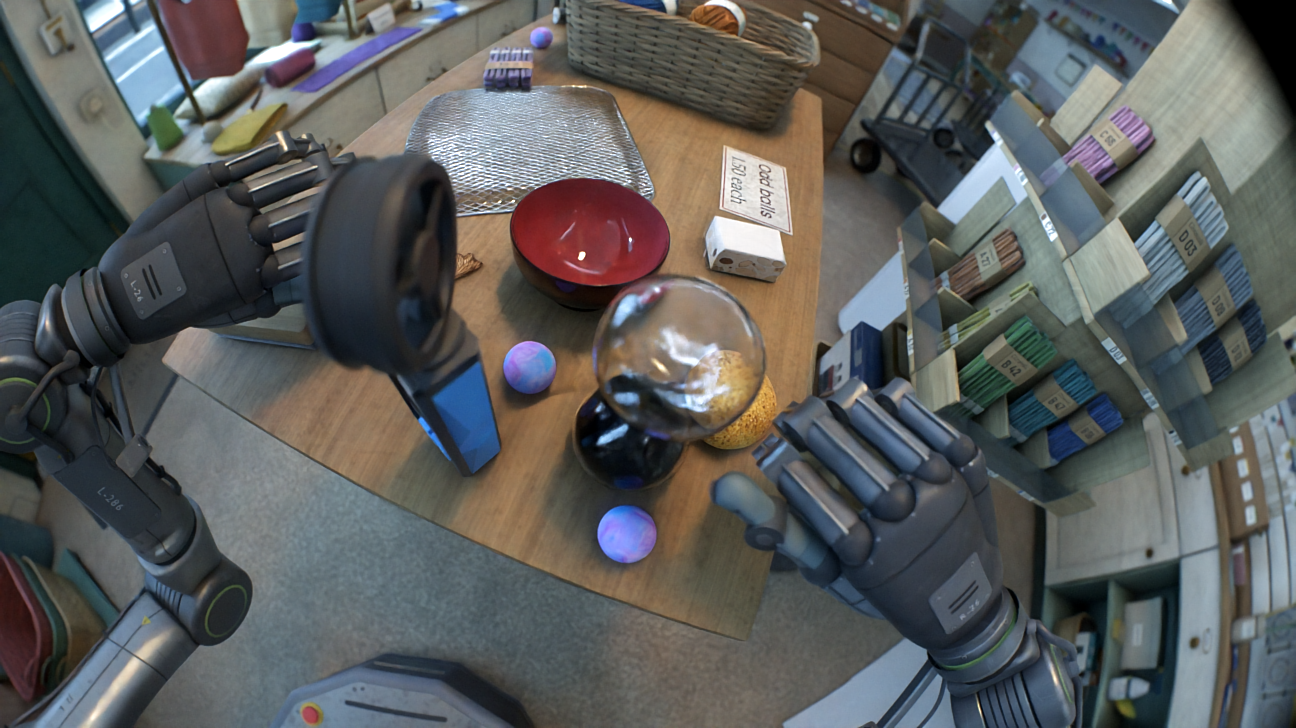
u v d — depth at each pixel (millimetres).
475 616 896
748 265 359
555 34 556
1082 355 266
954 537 148
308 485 943
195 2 447
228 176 167
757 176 442
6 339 88
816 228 423
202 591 301
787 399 331
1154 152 118
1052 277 280
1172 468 561
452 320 160
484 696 692
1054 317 258
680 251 375
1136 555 632
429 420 176
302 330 268
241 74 826
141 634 242
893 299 1075
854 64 1156
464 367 163
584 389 311
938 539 148
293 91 896
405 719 582
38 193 481
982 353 331
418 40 1086
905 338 566
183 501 283
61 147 480
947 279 442
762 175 445
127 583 733
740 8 412
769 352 346
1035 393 322
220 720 673
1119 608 677
